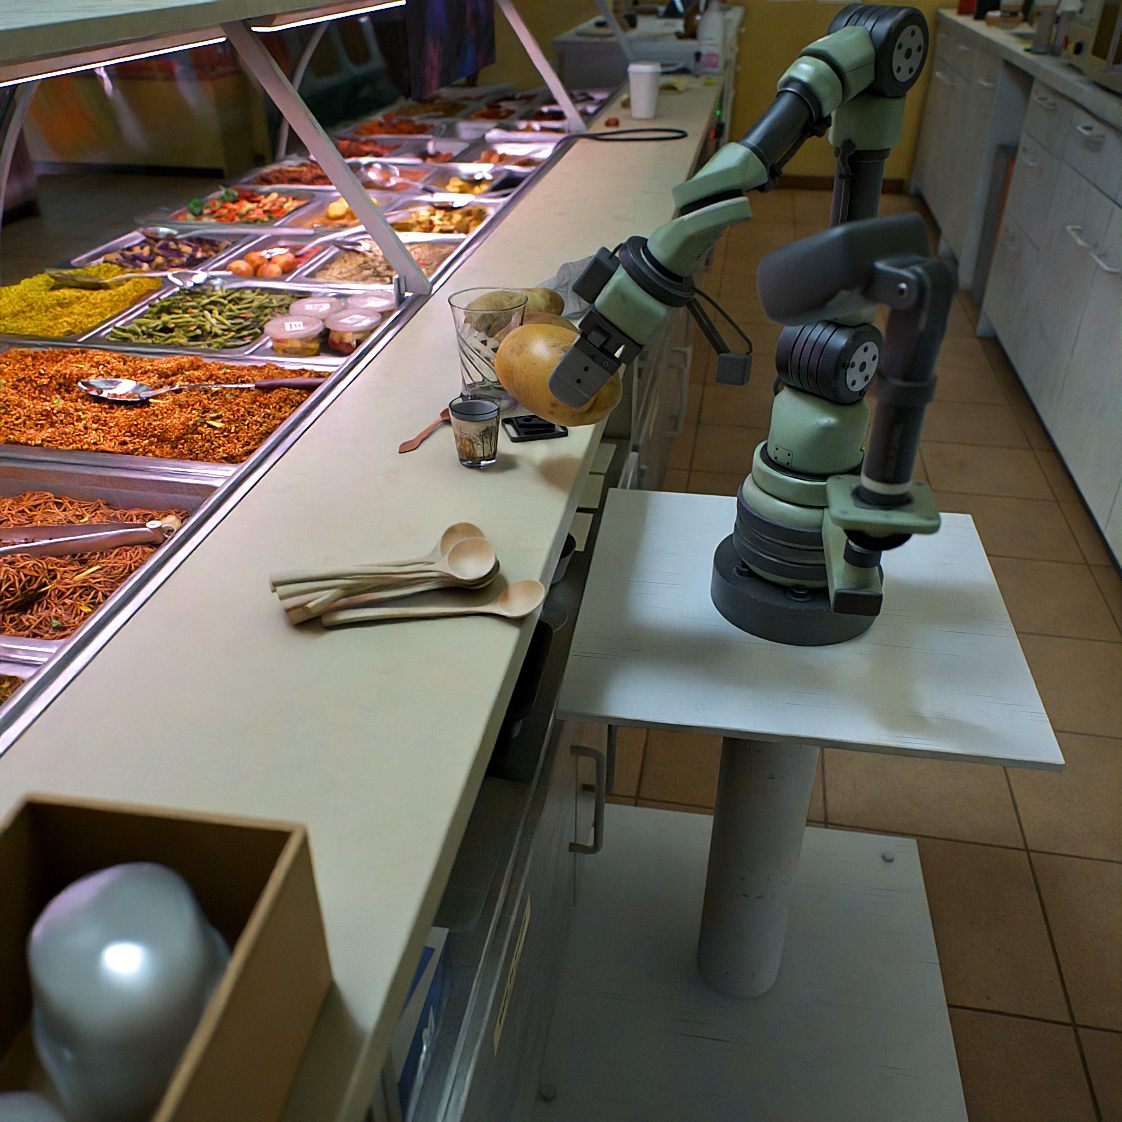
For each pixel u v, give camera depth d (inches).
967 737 36.49
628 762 71.62
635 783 69.87
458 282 58.31
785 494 39.26
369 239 79.17
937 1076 51.46
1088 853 64.66
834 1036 53.30
